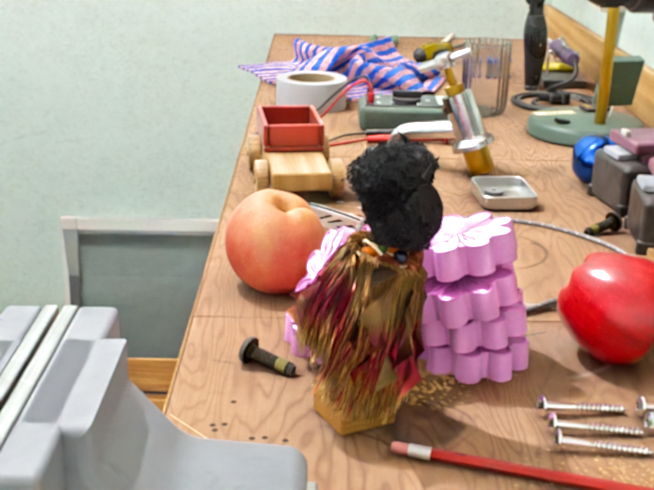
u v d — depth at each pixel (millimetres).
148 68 2035
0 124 2072
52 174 2113
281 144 1050
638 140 988
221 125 2081
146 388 2222
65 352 427
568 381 673
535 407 640
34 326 450
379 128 1281
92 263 2188
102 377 407
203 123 2079
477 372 665
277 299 788
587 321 669
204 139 2091
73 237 2117
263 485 430
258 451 454
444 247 650
